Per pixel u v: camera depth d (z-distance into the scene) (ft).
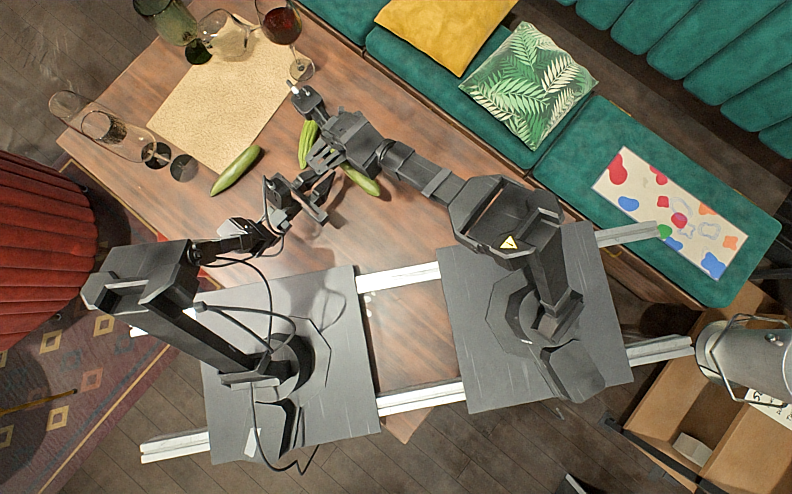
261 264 2.512
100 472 4.637
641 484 4.576
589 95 4.030
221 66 2.704
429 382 2.398
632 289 4.600
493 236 1.195
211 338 1.351
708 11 2.841
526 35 3.436
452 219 1.291
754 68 2.948
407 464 4.626
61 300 4.111
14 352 4.833
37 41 5.466
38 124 5.285
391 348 2.429
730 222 3.475
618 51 3.858
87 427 4.699
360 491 4.586
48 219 3.710
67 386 4.769
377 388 2.395
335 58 2.718
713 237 3.456
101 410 4.726
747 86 3.111
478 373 2.256
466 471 4.610
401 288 2.483
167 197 2.581
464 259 2.354
